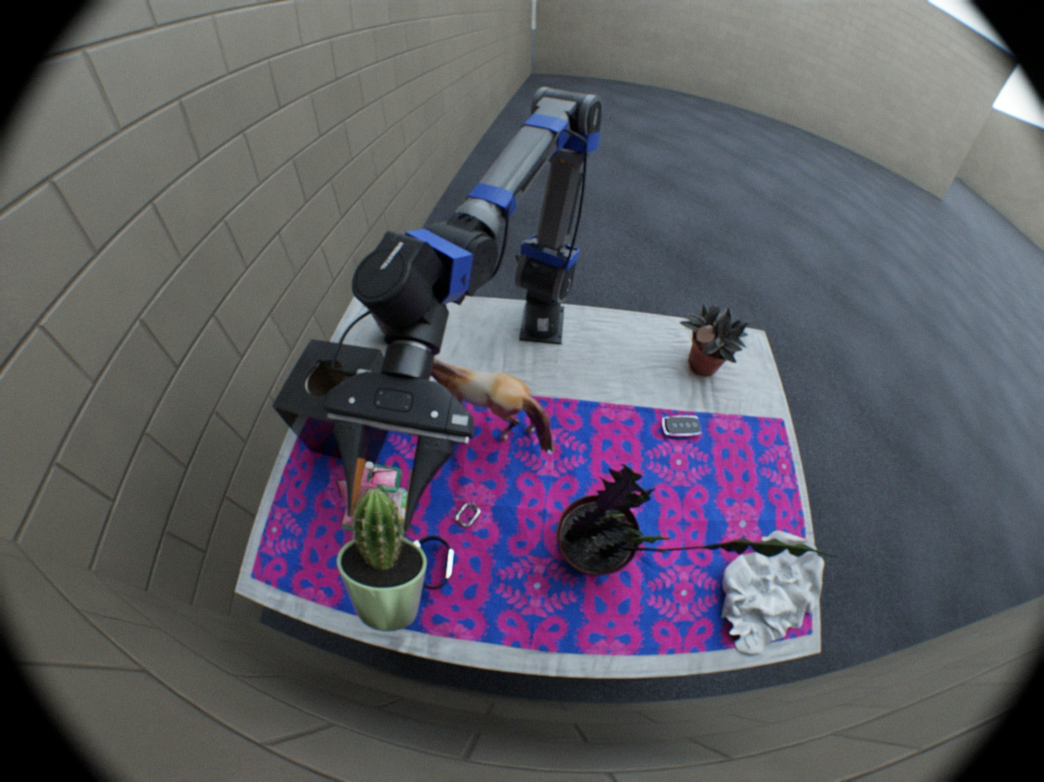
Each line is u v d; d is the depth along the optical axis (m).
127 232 0.531
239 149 0.830
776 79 5.257
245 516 1.098
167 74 0.464
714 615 0.455
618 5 4.852
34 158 0.255
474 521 0.545
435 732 0.494
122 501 0.576
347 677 0.761
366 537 0.323
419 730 0.485
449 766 0.344
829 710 0.474
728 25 4.648
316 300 1.477
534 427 0.618
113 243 0.498
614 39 5.478
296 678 0.568
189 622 0.574
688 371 0.712
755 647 0.413
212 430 0.945
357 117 1.429
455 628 0.453
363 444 0.368
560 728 0.641
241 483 1.086
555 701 1.006
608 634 0.450
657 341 0.755
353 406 0.361
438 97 2.293
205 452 0.912
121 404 0.589
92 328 0.483
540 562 0.511
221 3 0.493
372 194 1.773
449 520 0.545
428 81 2.053
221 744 0.191
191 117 0.601
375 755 0.321
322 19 0.912
